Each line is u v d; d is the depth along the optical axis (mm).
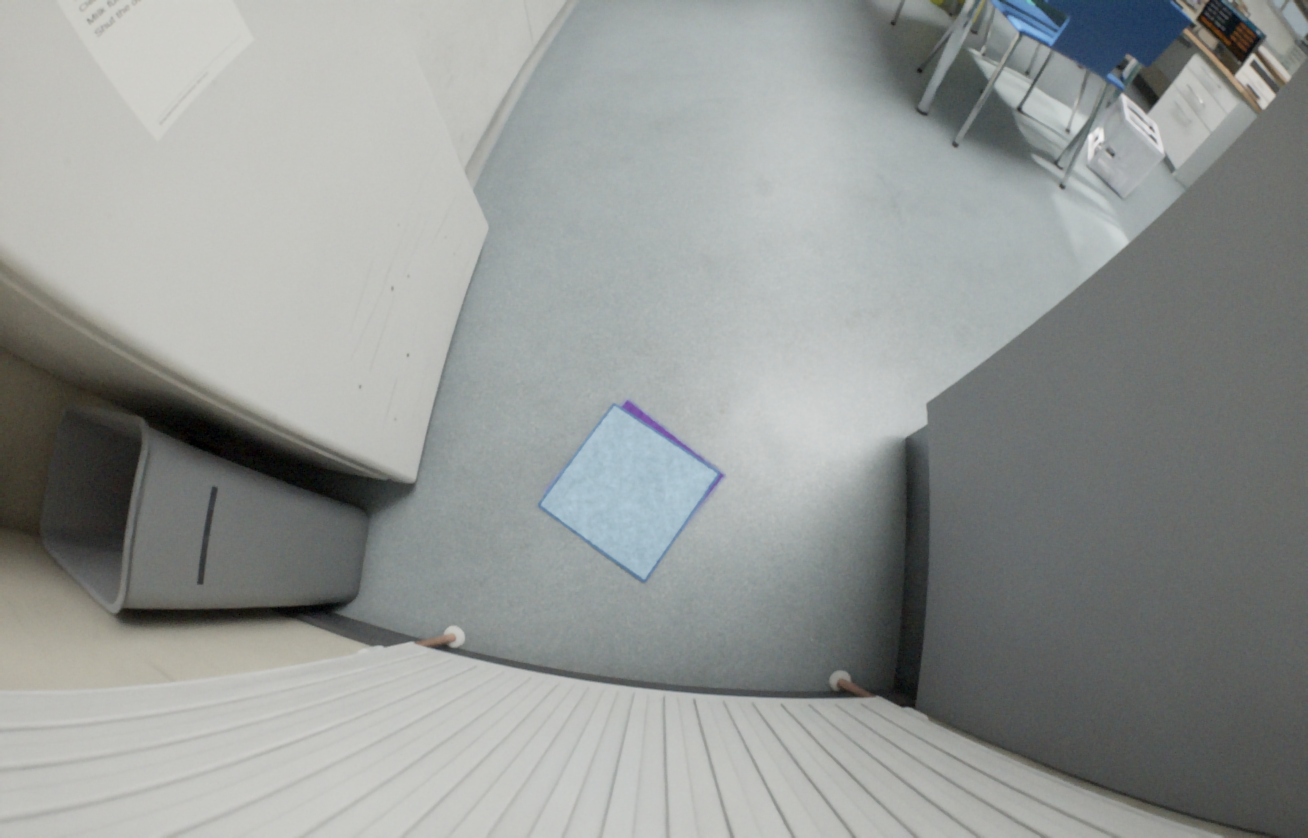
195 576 358
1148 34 410
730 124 1036
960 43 811
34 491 297
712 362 847
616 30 1194
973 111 934
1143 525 264
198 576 362
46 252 105
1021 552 437
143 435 288
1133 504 280
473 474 790
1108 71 600
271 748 164
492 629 719
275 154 313
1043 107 1200
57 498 287
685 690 664
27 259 90
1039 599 390
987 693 435
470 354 853
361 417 568
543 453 801
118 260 176
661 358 849
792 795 236
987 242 951
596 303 881
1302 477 104
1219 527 179
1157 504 250
